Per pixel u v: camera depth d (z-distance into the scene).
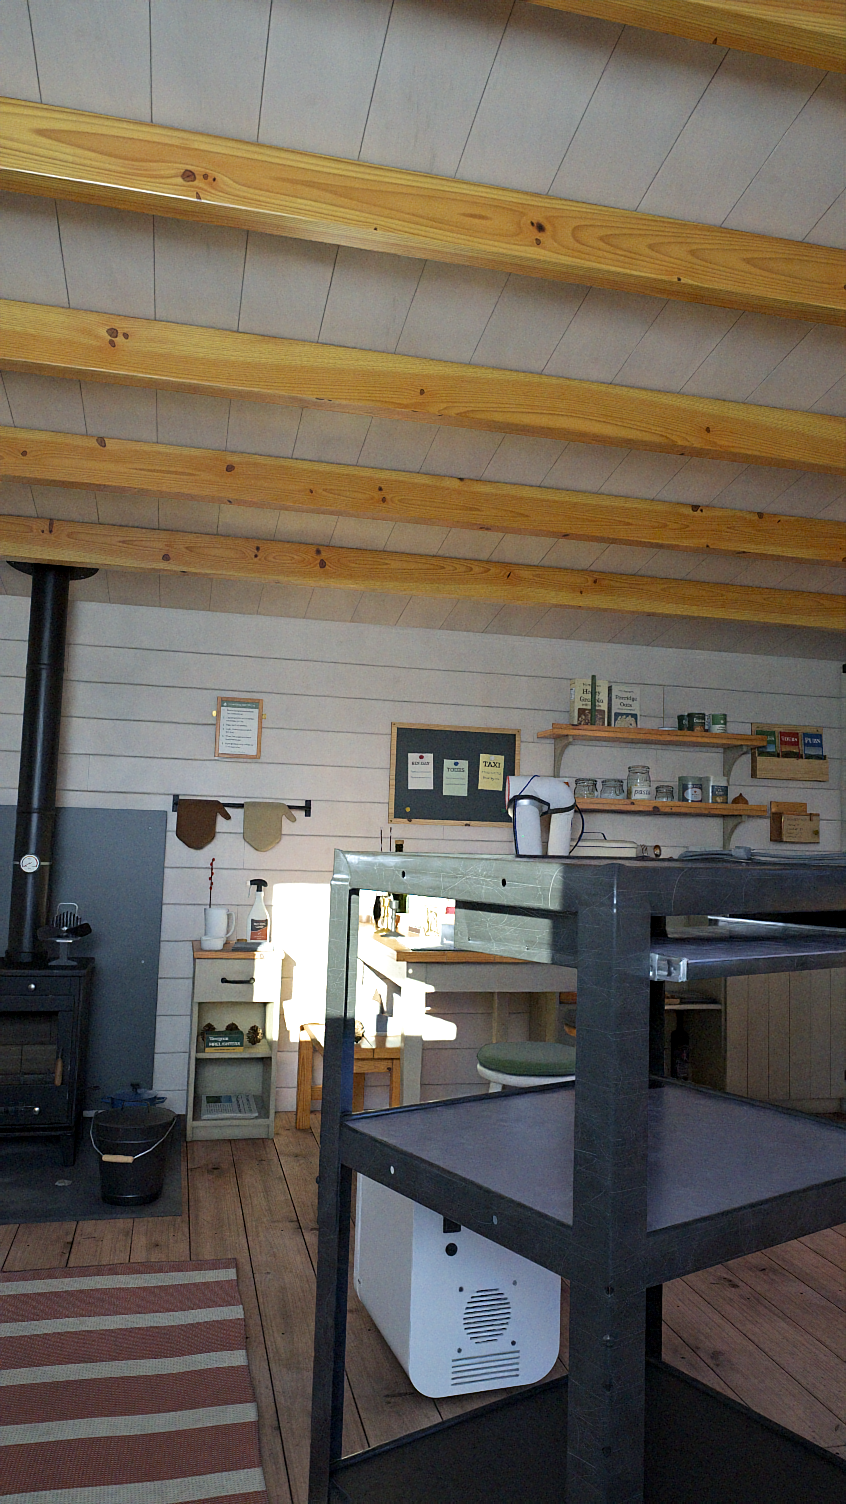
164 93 1.852
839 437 2.859
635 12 1.579
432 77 1.824
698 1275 2.662
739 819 4.529
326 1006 1.514
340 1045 1.476
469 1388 2.034
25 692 3.656
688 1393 1.707
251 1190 3.195
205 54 1.777
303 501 3.057
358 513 3.115
